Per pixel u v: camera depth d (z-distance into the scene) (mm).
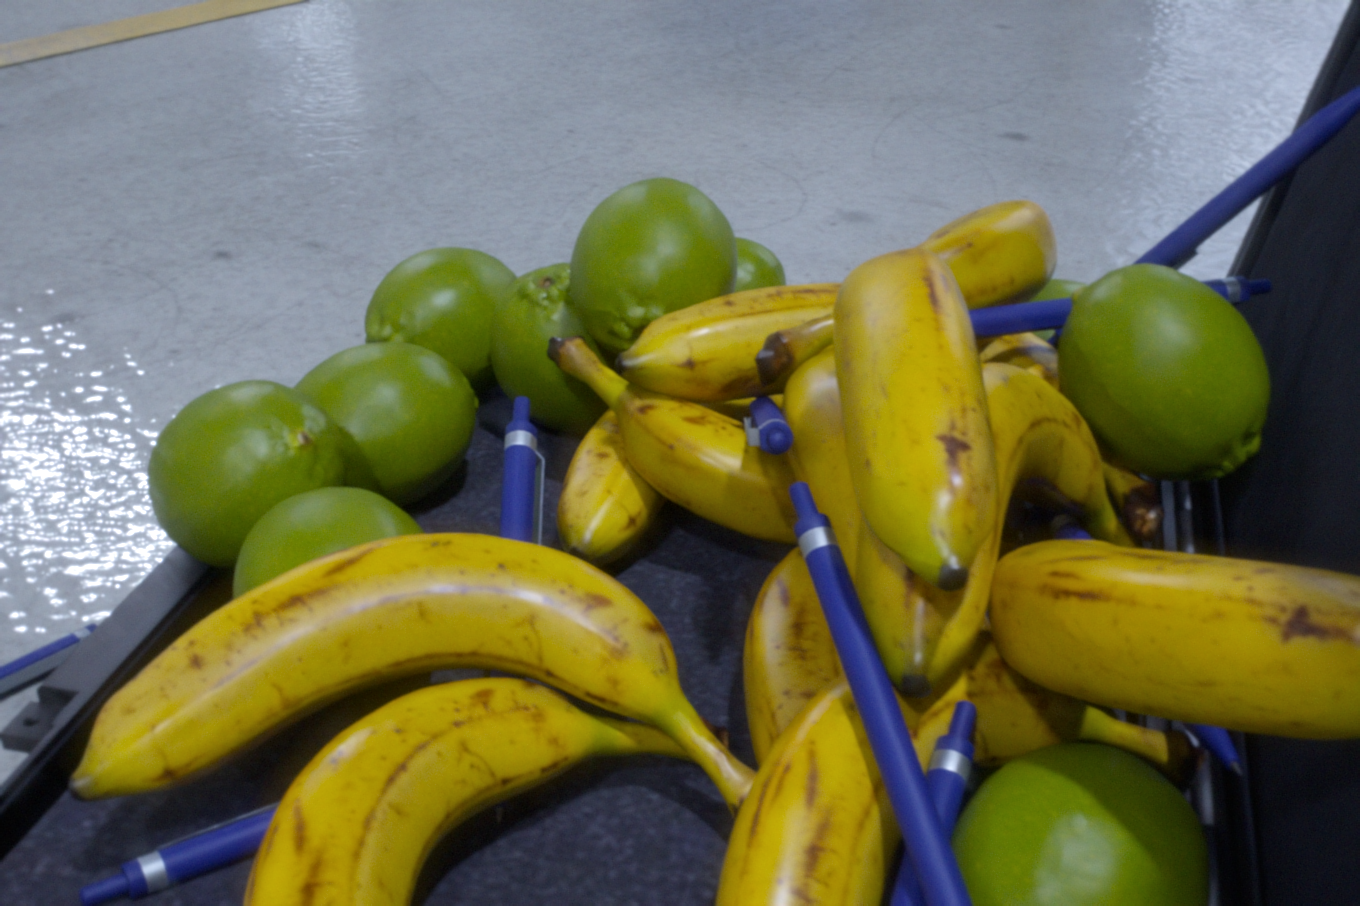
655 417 527
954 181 1130
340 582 422
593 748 432
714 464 516
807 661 441
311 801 376
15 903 408
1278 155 509
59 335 895
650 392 541
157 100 1299
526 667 431
